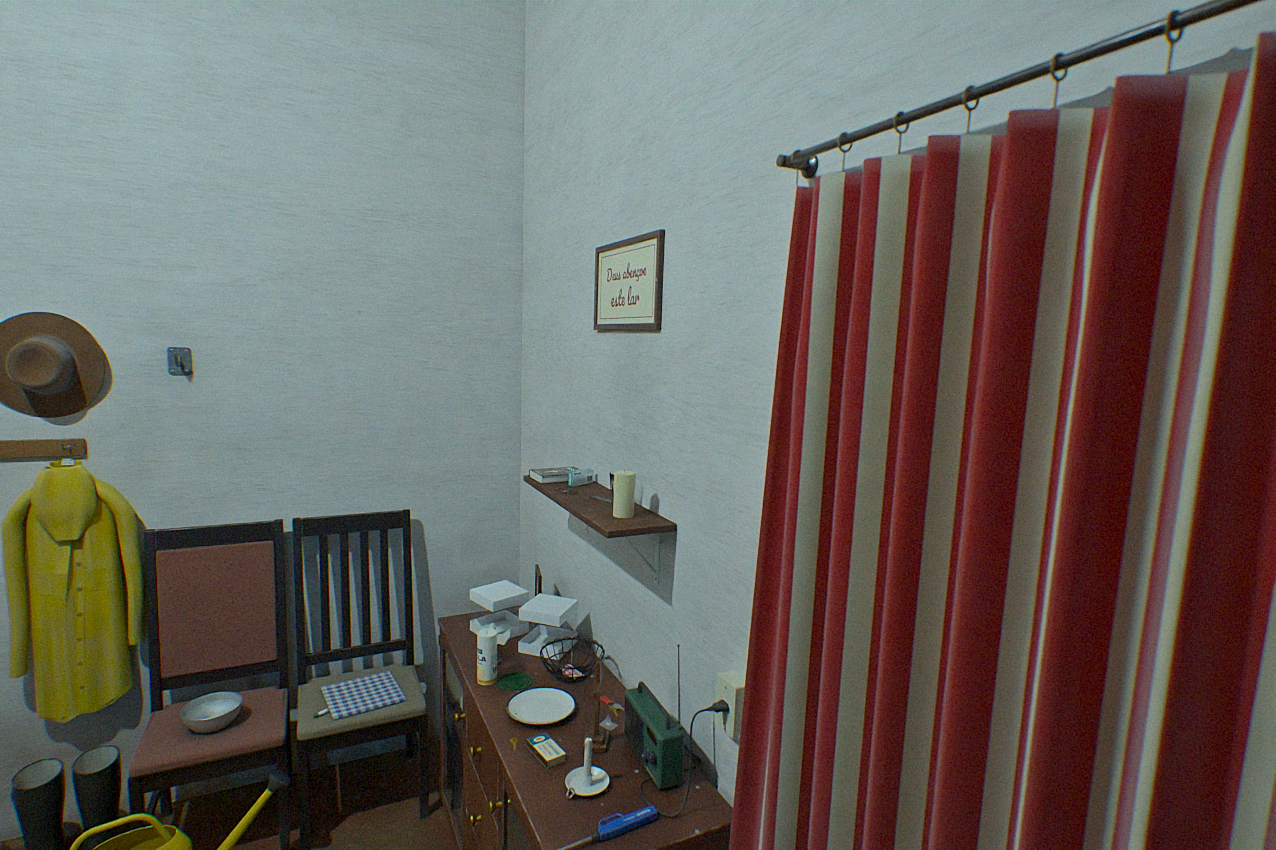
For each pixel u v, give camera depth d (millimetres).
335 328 2593
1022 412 820
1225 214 599
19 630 2206
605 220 2078
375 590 2794
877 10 1080
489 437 2926
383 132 2577
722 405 1518
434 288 2739
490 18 2696
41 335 2187
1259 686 642
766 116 1345
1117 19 764
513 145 2805
